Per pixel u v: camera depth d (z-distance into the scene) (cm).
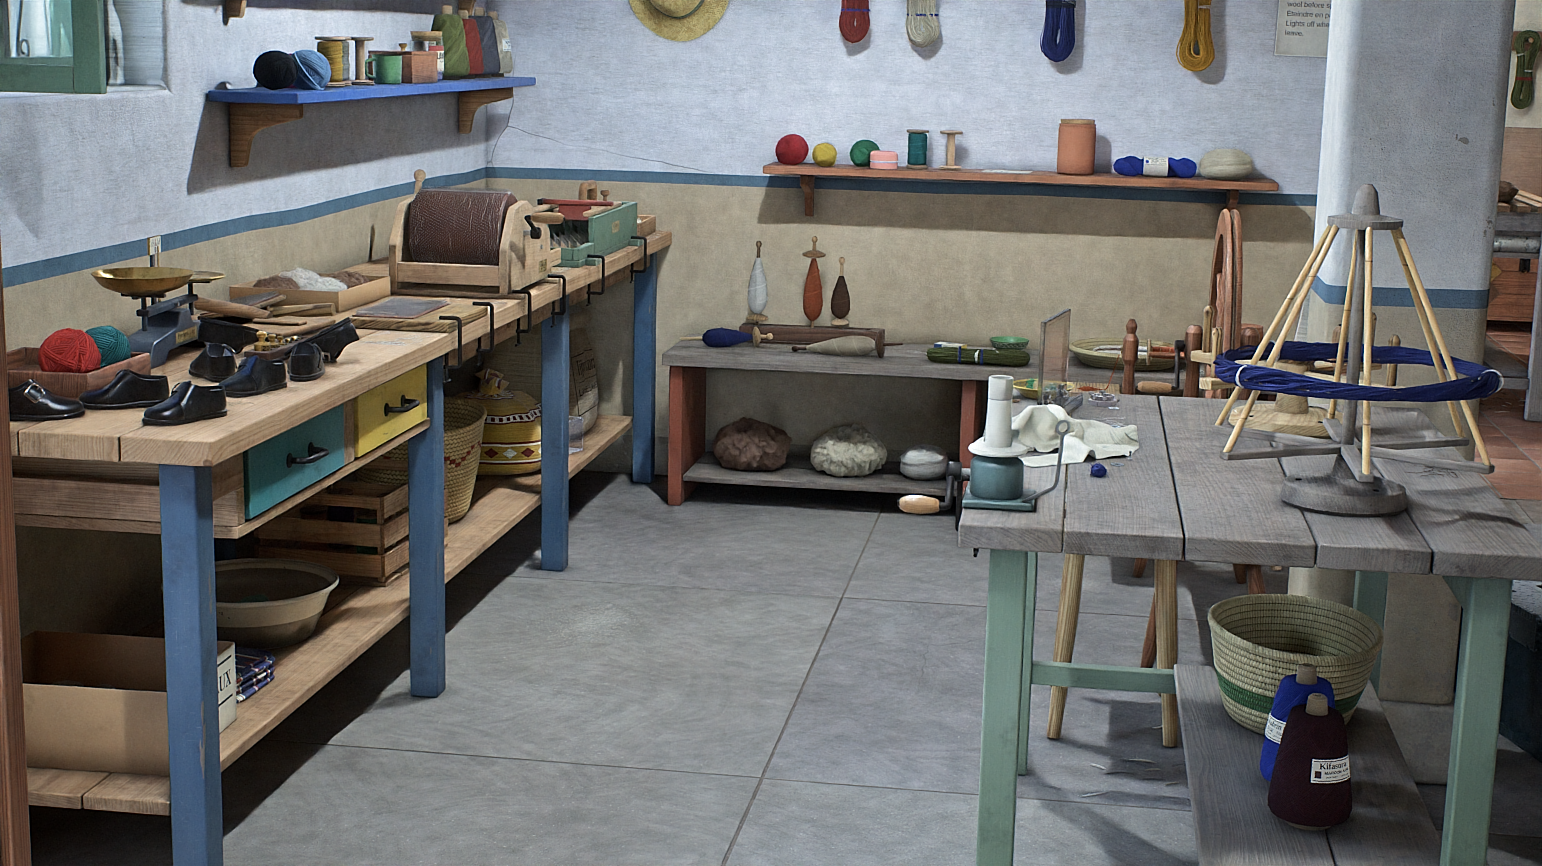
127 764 326.6
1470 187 371.8
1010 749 285.1
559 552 530.0
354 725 411.2
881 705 431.7
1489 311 1024.5
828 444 610.0
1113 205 613.4
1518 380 780.5
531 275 481.5
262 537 441.8
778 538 572.0
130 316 403.5
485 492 530.5
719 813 369.6
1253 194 606.7
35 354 355.0
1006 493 286.7
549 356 520.5
